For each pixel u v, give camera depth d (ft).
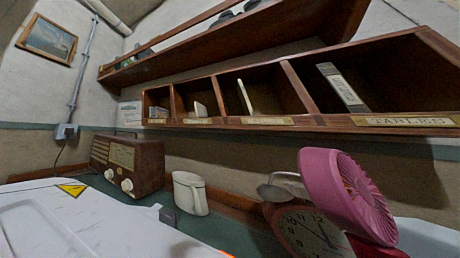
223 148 1.223
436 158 0.630
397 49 0.631
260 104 1.128
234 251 0.641
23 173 1.285
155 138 1.772
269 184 0.711
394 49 0.641
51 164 1.525
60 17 2.121
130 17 3.299
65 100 1.843
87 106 2.097
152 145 1.286
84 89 2.133
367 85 0.812
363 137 0.778
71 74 2.018
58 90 1.802
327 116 0.642
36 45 1.698
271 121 0.768
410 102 0.645
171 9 2.529
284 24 0.962
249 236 0.740
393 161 0.699
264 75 1.048
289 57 0.812
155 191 1.218
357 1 0.712
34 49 1.648
